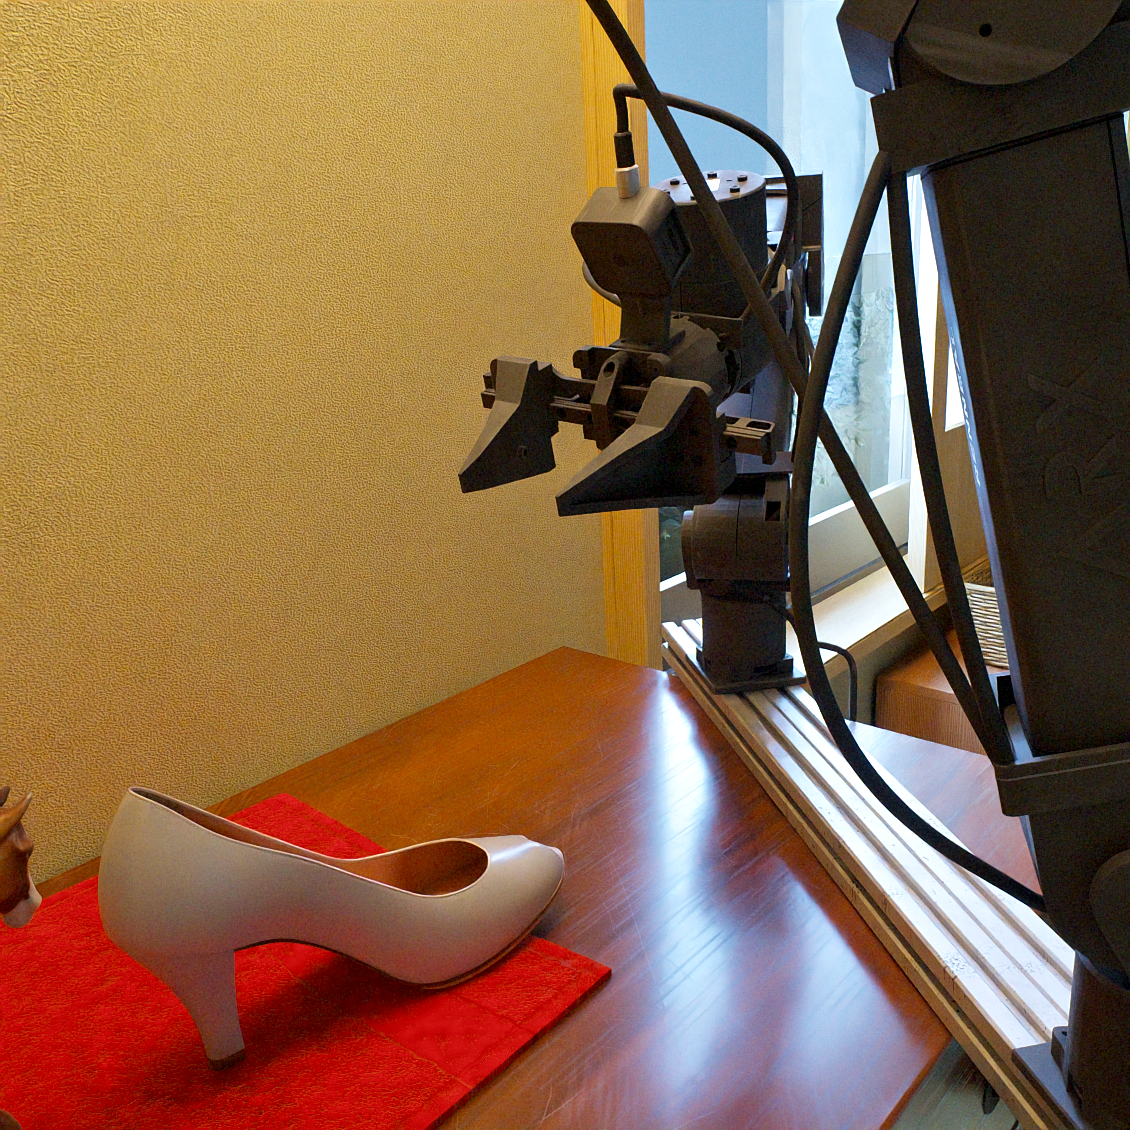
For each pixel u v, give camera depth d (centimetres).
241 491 69.3
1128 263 28.3
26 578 59.8
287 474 71.7
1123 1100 35.4
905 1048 45.7
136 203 61.3
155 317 63.2
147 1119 43.5
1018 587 31.4
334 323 72.8
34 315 58.0
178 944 41.5
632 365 52.8
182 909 41.2
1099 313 28.7
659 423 48.0
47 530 60.2
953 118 27.5
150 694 66.5
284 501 71.9
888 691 147.5
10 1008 50.6
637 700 82.6
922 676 147.0
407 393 78.5
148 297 62.7
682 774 70.6
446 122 77.6
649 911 56.1
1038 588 31.1
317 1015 49.0
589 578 98.0
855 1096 43.3
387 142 73.9
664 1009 48.8
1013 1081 42.0
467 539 85.4
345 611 77.2
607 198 50.4
